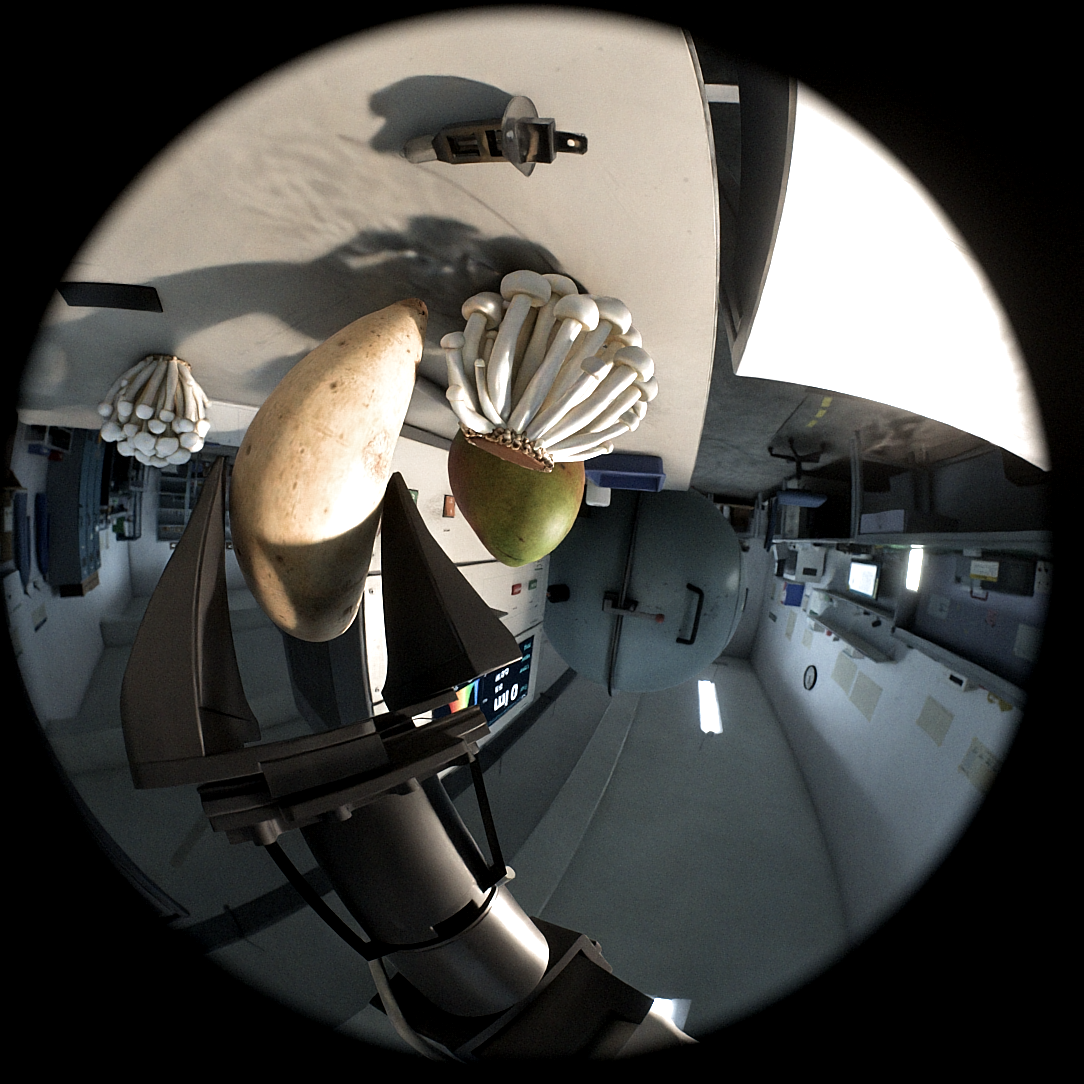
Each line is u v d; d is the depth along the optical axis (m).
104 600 1.365
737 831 1.196
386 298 0.104
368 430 0.074
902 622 0.842
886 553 1.102
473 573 0.460
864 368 0.072
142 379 0.066
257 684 2.018
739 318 0.104
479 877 0.053
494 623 0.094
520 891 0.813
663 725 2.940
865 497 1.568
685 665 0.869
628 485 0.516
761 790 1.542
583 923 0.725
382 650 0.313
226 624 0.060
